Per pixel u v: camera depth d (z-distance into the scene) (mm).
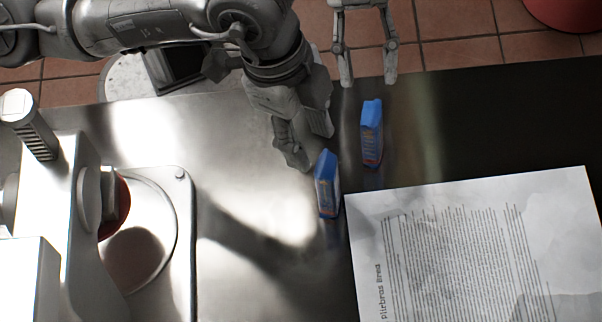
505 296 999
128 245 1067
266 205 1090
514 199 1057
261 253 1059
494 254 1025
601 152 1075
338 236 1059
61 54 922
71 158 868
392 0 2324
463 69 1157
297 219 1076
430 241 1042
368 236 1054
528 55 2193
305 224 1072
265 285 1039
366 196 1081
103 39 890
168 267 1046
